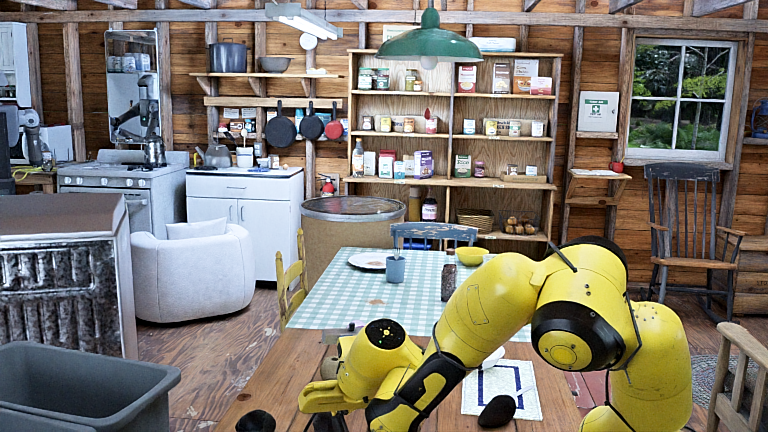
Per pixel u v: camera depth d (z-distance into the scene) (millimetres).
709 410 2588
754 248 4144
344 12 4541
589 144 4736
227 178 4484
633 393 815
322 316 2091
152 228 4370
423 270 2656
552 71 4447
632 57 4436
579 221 4863
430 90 4627
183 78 4967
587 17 4369
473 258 2687
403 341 1058
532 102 4565
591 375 2352
